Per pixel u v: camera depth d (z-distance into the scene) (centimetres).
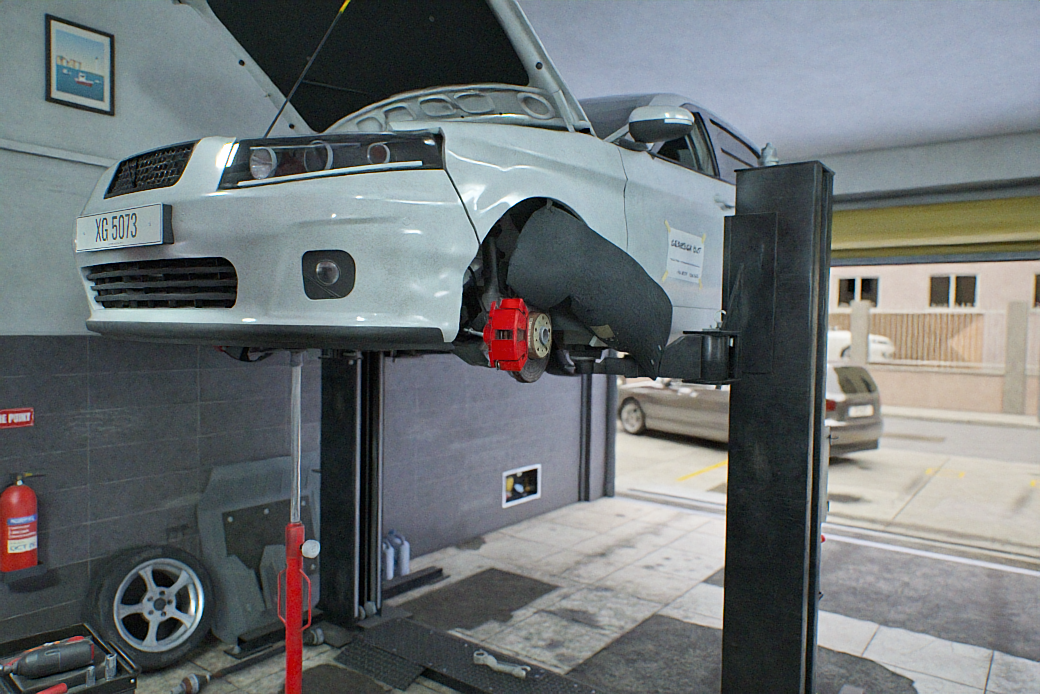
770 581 280.6
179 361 414.3
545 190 225.1
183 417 417.4
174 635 384.5
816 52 473.1
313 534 483.4
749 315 281.9
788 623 276.8
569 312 271.9
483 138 204.7
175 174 203.8
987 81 478.3
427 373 577.0
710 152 357.8
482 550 596.5
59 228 363.1
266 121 454.2
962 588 529.8
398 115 308.7
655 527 675.6
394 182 188.2
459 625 447.5
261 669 385.3
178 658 377.8
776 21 447.2
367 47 282.9
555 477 730.5
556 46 509.3
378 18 268.2
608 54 510.0
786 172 274.2
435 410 586.1
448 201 196.0
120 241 206.0
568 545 614.7
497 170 210.4
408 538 566.9
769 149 285.9
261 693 360.4
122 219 205.1
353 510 427.7
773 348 277.3
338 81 303.4
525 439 686.8
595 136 269.8
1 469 346.3
